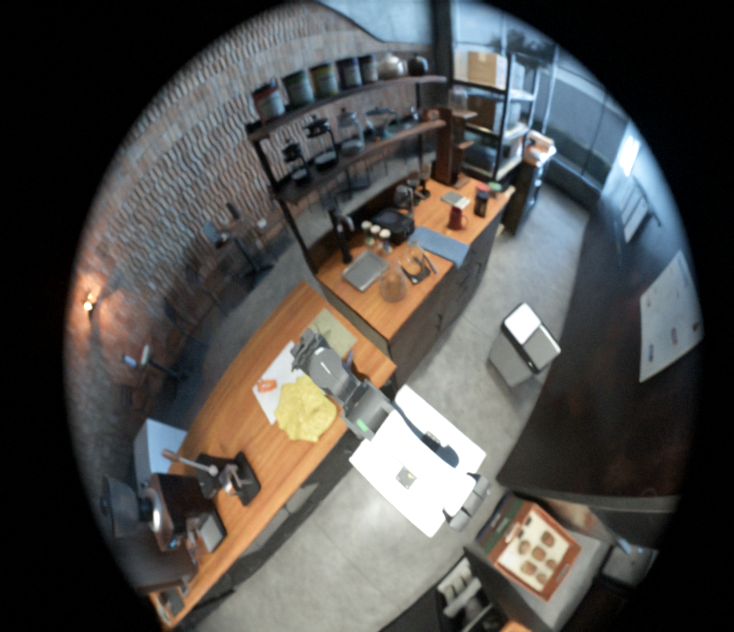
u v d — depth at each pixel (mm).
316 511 1467
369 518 1411
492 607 566
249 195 2113
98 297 820
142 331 1640
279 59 1028
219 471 638
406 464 320
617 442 413
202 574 562
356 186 3026
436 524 614
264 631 979
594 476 454
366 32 1215
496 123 881
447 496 290
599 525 472
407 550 1284
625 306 642
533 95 759
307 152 2329
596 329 949
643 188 431
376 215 1070
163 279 1665
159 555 402
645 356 391
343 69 386
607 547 819
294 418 795
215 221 1940
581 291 1520
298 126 1939
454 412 1616
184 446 847
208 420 885
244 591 1166
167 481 524
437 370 1756
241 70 843
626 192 691
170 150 896
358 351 901
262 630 982
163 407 2066
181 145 972
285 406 806
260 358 965
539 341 1067
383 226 1023
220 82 786
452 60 617
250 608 1087
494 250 2154
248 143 1638
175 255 1679
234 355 2128
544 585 691
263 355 968
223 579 686
